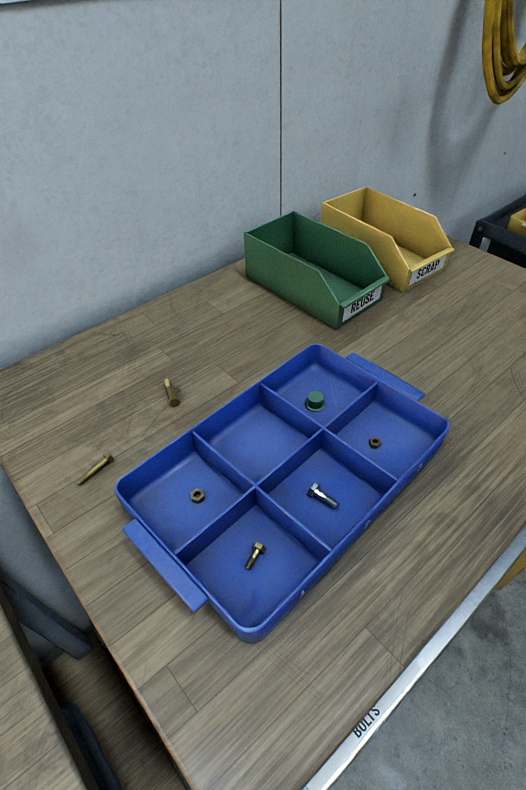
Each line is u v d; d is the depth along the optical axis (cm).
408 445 48.0
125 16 46.2
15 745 41.1
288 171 73.0
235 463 46.8
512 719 116.1
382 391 50.3
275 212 76.3
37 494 45.0
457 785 107.3
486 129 105.6
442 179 105.4
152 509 43.3
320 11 60.4
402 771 109.4
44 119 46.8
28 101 45.0
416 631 35.9
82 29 44.5
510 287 68.3
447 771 109.2
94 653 108.8
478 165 112.9
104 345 60.3
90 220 56.2
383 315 63.9
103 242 59.1
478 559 39.8
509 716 116.6
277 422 50.4
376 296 64.4
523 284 68.8
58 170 50.5
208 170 63.2
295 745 31.0
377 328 61.9
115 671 106.2
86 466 47.2
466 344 59.5
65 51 44.6
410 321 62.9
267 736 31.4
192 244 68.8
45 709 43.0
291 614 37.0
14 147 46.5
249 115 62.4
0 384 55.6
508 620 132.7
